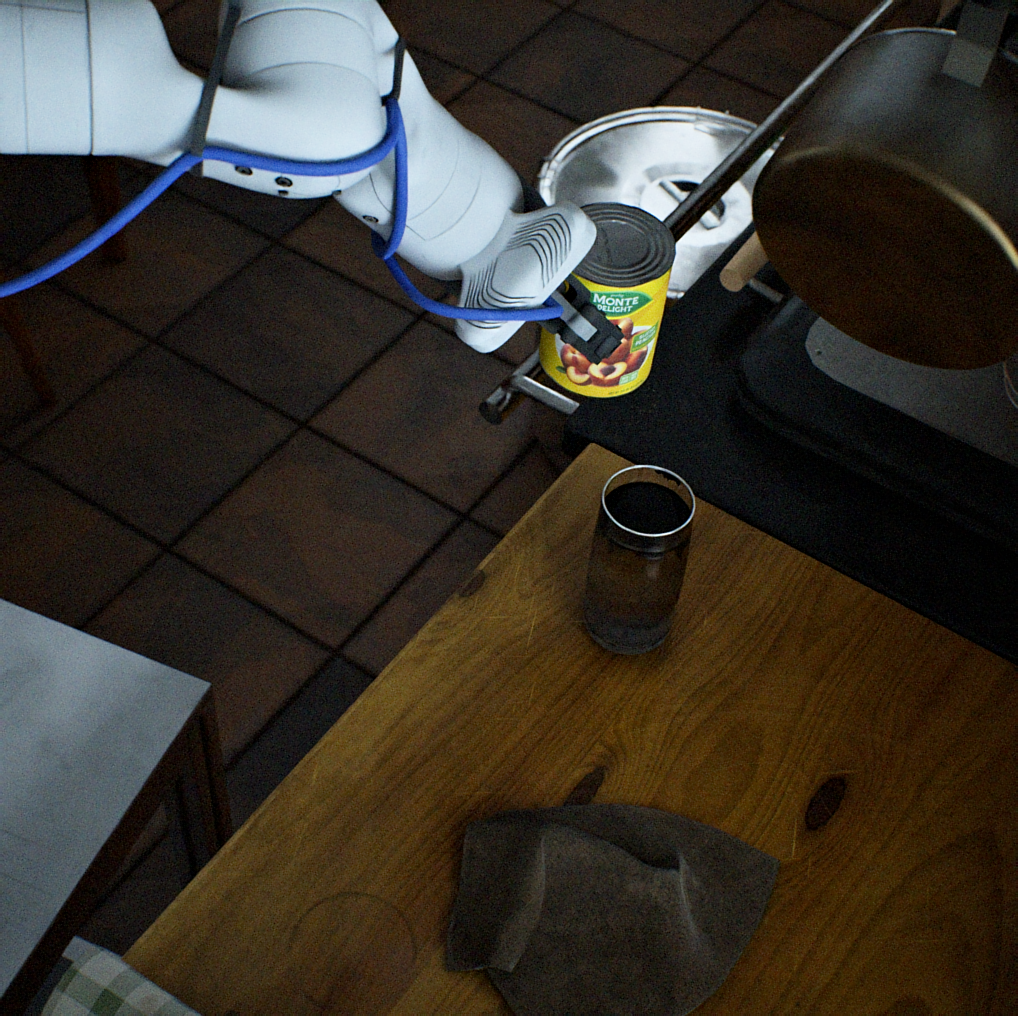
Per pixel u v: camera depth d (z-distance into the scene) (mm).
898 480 1253
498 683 1141
